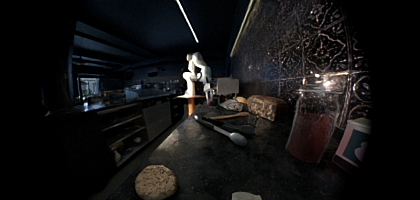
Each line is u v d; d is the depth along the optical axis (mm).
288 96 437
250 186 104
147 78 6053
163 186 95
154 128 1439
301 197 61
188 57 974
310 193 60
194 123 388
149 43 2797
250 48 1028
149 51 3326
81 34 860
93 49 1955
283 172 115
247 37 1084
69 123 292
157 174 116
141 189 82
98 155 478
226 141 248
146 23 1694
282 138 228
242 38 1328
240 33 1358
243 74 1458
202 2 1290
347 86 122
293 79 391
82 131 382
